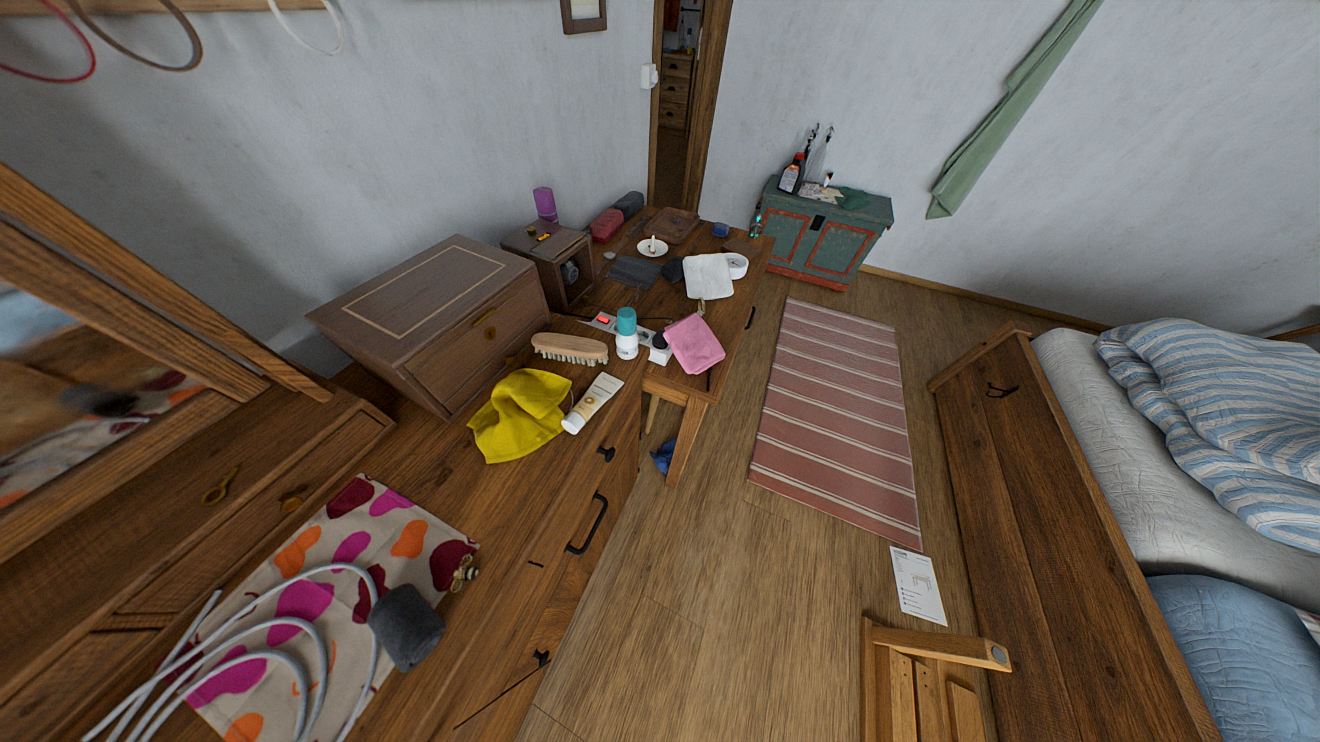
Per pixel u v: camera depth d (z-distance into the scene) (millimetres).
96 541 310
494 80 642
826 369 1716
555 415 507
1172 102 1352
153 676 304
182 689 303
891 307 2094
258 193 408
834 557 1149
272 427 394
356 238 521
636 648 969
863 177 1966
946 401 1513
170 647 322
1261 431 714
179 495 340
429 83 540
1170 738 610
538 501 426
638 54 1069
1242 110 1300
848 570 1125
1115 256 1757
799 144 1980
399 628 311
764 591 1075
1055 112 1495
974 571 1089
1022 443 1091
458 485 435
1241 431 732
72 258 312
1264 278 1594
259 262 430
